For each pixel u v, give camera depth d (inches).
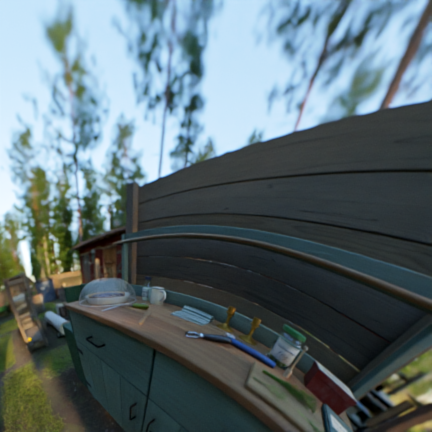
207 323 18.62
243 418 10.08
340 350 7.58
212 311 20.13
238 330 18.37
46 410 48.44
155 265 26.15
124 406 30.02
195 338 14.37
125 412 31.35
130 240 18.84
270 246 6.42
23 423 44.23
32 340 75.44
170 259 22.68
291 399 7.84
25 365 68.01
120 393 28.25
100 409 49.43
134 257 27.58
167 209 14.19
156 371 16.51
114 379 27.13
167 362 14.38
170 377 15.17
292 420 6.76
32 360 71.23
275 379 9.07
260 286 13.89
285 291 11.09
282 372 11.44
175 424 18.74
